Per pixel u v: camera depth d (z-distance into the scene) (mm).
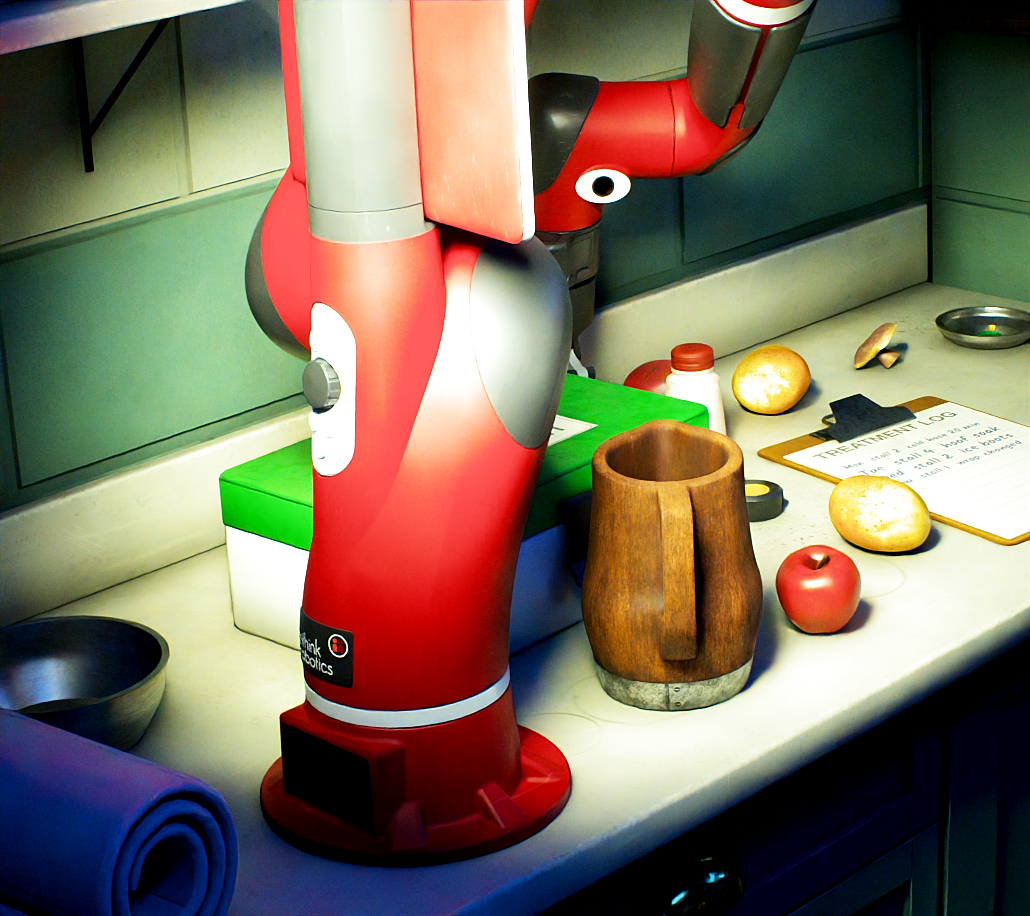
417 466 1563
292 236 1701
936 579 1993
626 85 2150
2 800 1470
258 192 2120
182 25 2024
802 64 2590
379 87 1495
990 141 2713
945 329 2552
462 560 1575
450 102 1488
